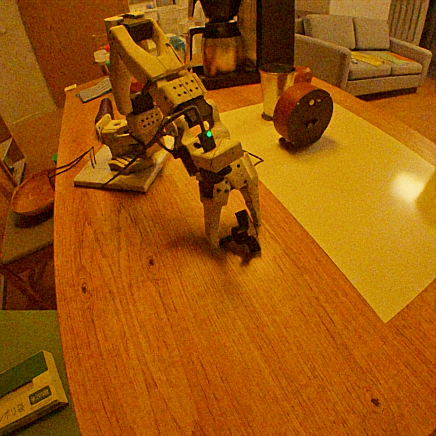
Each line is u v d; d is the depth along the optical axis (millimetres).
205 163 229
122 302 287
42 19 1856
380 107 2140
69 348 248
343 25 2022
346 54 1662
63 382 434
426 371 206
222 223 360
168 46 265
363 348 235
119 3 2126
